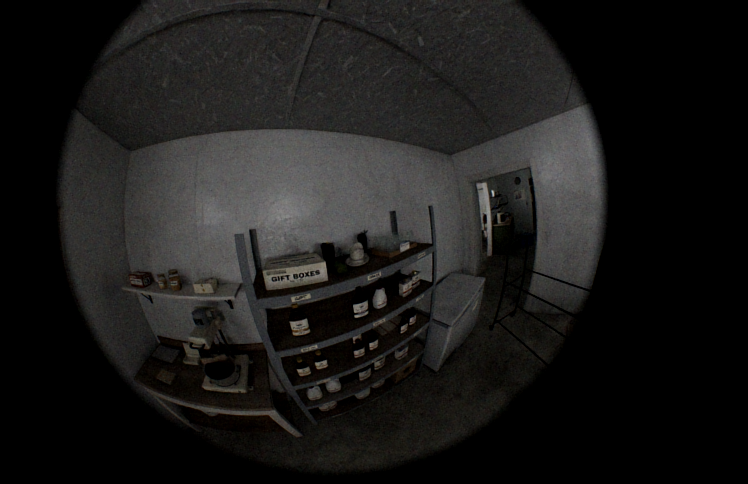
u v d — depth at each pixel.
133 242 0.514
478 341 0.792
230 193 0.916
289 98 0.781
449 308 0.950
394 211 1.350
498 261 2.283
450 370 0.636
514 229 3.078
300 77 0.634
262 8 0.218
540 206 0.722
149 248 0.590
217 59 0.372
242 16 0.224
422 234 1.513
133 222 0.538
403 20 0.295
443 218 1.721
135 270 0.475
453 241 1.786
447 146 1.703
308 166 1.146
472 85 0.571
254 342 0.781
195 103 0.560
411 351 0.854
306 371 0.551
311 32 0.375
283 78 0.618
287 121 1.011
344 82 0.708
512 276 1.474
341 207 1.197
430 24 0.275
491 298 1.369
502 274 1.749
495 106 0.687
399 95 0.817
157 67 0.211
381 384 0.730
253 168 0.995
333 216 1.164
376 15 0.294
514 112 0.643
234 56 0.396
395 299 0.863
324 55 0.512
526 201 2.601
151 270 0.563
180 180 0.772
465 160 1.833
